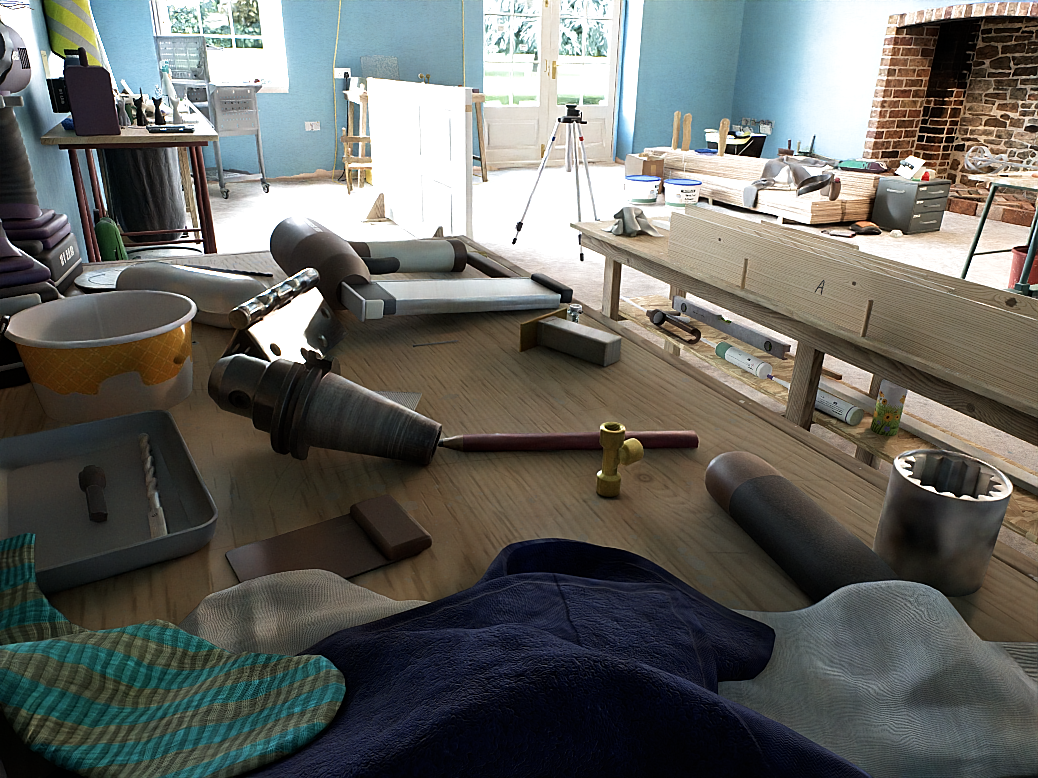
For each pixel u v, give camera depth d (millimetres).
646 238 2652
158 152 4063
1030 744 241
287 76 6900
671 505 411
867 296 1710
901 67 6993
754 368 2250
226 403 435
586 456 460
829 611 312
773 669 296
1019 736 244
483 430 490
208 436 476
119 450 451
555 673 217
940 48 7024
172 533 348
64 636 275
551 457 458
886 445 1871
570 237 5111
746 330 2530
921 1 6564
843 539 335
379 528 373
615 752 213
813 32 7672
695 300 3795
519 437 465
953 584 340
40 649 264
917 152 7397
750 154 6744
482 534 382
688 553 371
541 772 208
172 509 393
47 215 757
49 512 389
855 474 446
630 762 213
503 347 633
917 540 340
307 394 416
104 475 408
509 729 205
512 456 458
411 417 436
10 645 262
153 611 325
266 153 7066
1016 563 367
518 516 398
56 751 242
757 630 310
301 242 720
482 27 7428
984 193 6513
